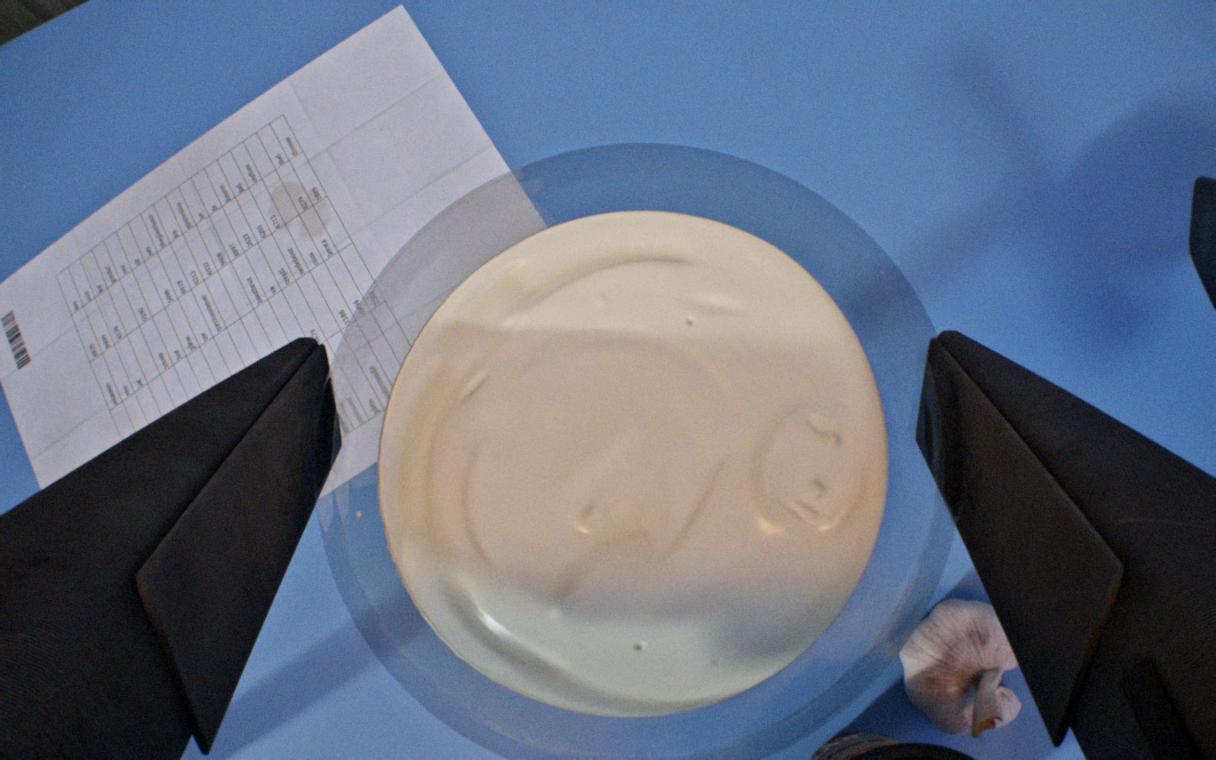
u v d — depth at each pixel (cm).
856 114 43.1
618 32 45.2
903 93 43.0
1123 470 9.3
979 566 11.4
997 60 42.9
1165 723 7.0
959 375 12.2
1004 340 40.1
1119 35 42.6
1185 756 6.6
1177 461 9.4
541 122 44.6
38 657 6.8
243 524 10.3
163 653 8.4
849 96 43.3
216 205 45.6
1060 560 9.0
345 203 44.8
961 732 34.5
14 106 48.7
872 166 42.4
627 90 44.5
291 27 47.5
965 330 40.4
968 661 33.8
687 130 43.7
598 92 44.6
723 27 44.7
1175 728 6.8
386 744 39.3
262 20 47.8
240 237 45.1
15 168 47.8
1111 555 8.0
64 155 47.5
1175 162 41.0
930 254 41.3
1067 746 36.3
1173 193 40.7
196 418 10.8
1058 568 9.1
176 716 8.6
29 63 49.3
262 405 11.5
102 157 47.2
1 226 47.1
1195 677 6.8
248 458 10.5
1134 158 41.2
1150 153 41.2
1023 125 42.1
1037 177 41.5
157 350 44.3
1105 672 8.1
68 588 7.6
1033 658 9.6
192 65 47.7
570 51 45.3
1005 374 11.8
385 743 39.3
